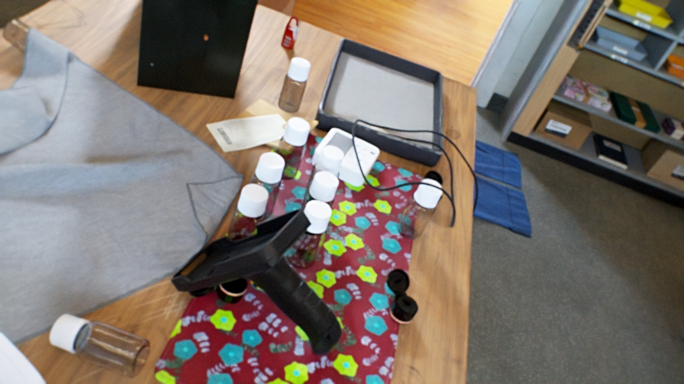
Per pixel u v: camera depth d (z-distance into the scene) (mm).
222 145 859
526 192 2633
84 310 596
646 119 2737
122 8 1066
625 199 2854
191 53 884
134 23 1040
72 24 979
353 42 1168
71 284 613
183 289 632
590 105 2735
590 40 2581
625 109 2750
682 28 2424
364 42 3285
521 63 2950
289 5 2859
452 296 770
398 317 698
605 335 2088
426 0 4087
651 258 2540
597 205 2733
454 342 713
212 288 645
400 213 859
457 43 3677
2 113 764
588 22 2474
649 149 2974
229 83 934
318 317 601
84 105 832
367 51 1175
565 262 2336
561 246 2408
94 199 709
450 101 1178
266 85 1017
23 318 570
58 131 777
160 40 859
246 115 926
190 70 904
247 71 1033
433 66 3321
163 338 601
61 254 637
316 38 1208
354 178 866
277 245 554
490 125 3001
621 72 2865
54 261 628
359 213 832
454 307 756
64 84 840
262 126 916
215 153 840
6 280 594
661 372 2033
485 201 2468
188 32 859
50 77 843
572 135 2847
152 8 823
